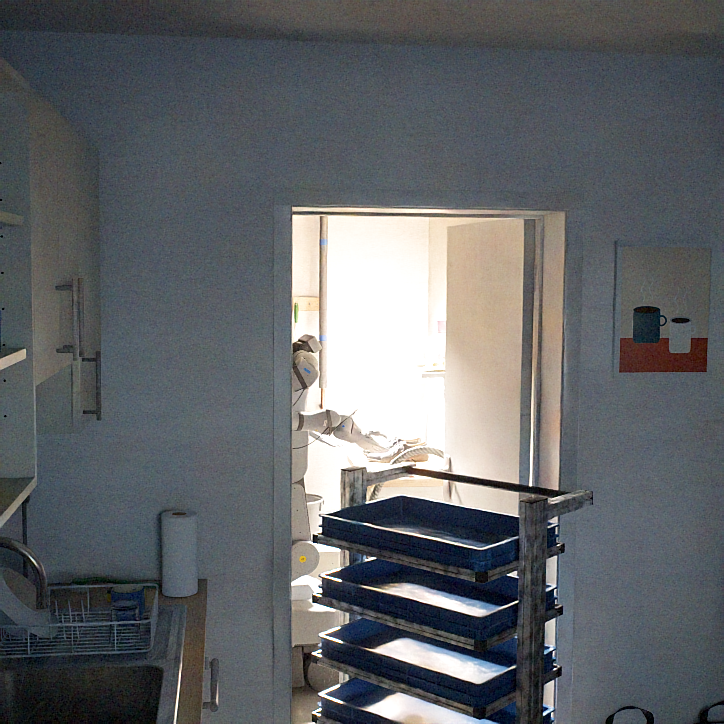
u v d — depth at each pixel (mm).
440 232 5356
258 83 3043
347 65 3073
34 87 2961
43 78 2963
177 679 2359
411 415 5723
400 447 5121
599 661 3332
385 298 5651
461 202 3140
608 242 3223
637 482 3300
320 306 5534
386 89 3094
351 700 3321
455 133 3132
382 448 4697
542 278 3419
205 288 3071
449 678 2874
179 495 3111
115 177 3011
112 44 2980
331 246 5589
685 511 3330
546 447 3384
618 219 3222
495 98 3140
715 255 3252
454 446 4193
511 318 3586
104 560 3097
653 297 3241
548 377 3361
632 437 3286
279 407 3117
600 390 3259
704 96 3226
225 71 3028
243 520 3142
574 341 3222
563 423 3239
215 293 3076
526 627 2893
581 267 3206
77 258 2483
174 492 3108
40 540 3067
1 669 2413
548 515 2926
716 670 3389
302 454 4608
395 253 5638
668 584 3342
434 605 2904
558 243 3257
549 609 3071
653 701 3369
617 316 3226
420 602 2930
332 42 3062
